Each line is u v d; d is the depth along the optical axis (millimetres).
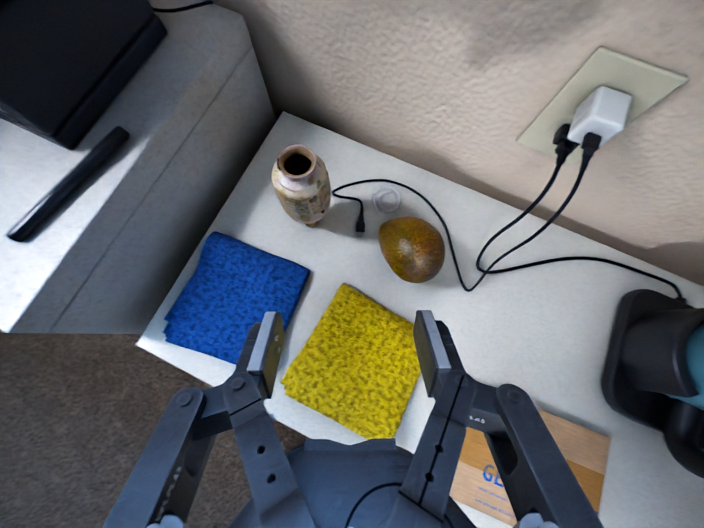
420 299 375
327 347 344
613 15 211
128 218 307
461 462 326
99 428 927
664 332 306
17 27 217
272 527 73
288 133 434
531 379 353
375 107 391
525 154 353
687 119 248
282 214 402
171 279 418
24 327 256
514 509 99
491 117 328
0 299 252
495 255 391
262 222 399
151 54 318
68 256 265
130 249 327
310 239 394
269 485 82
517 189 412
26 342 989
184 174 354
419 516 74
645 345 318
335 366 342
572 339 365
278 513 76
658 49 216
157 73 312
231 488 890
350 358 347
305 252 389
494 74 284
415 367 344
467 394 110
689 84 226
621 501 323
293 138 432
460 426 96
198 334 346
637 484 327
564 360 359
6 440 916
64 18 239
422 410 343
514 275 384
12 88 229
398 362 341
